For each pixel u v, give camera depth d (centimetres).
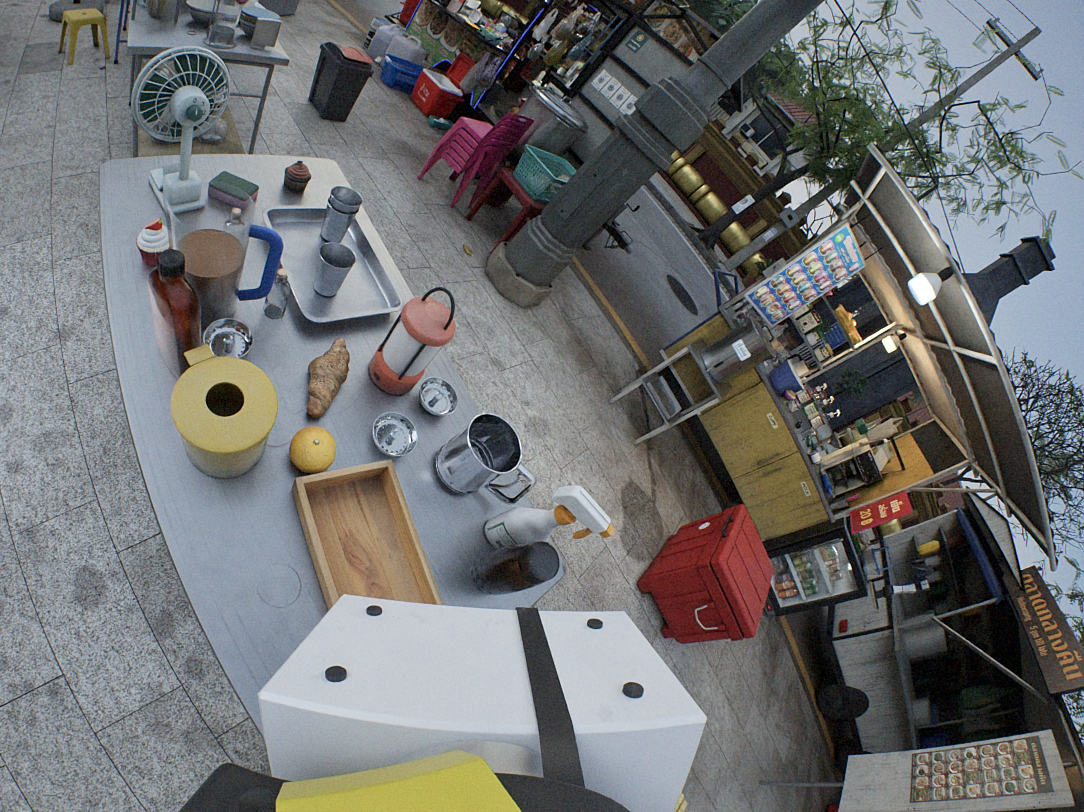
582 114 246.1
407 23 334.6
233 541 46.5
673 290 464.0
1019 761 62.9
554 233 204.7
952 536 253.0
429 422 72.6
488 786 5.2
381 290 79.8
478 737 8.0
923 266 104.1
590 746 8.0
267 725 8.1
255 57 97.4
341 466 59.8
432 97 295.5
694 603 170.2
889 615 226.8
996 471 100.3
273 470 53.6
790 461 224.9
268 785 5.4
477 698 9.1
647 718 8.2
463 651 11.5
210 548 44.4
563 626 13.5
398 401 70.8
